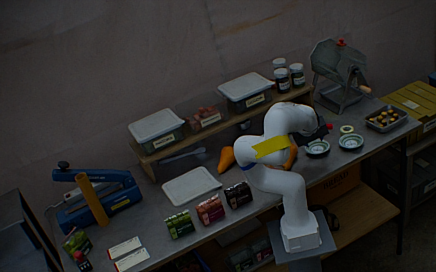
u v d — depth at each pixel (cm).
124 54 179.9
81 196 183.1
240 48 203.9
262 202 162.8
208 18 189.9
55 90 171.3
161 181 183.3
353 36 233.4
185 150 195.5
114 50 176.7
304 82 198.4
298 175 149.3
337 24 225.8
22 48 156.6
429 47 265.6
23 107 168.8
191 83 200.3
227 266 201.9
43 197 193.4
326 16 220.8
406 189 228.7
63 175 156.6
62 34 161.1
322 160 175.1
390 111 189.0
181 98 201.4
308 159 177.2
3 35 150.6
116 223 168.1
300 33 217.7
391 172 250.6
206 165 186.1
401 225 220.1
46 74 166.0
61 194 197.5
